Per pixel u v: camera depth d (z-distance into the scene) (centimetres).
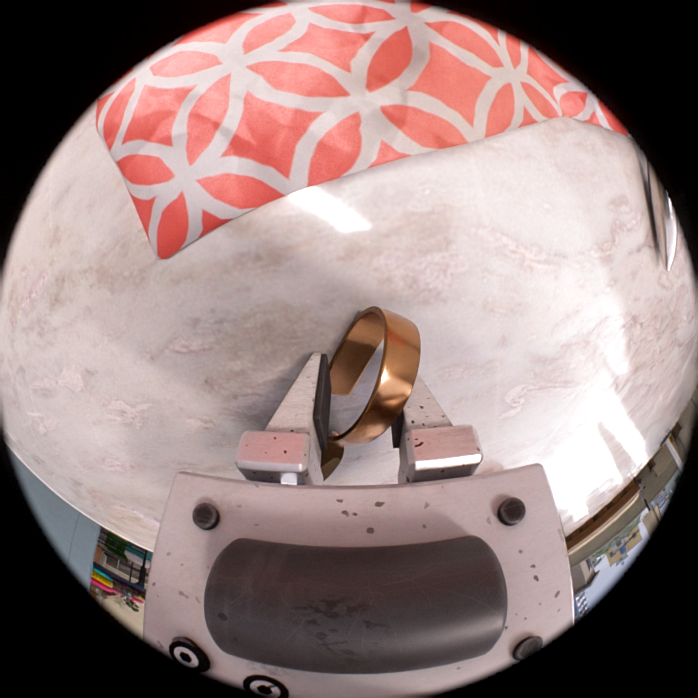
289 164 6.7
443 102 5.2
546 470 20.0
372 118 5.8
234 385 11.4
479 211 8.4
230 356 10.7
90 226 6.8
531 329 11.3
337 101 5.5
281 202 7.9
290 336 10.5
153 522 20.2
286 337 10.5
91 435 12.9
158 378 10.9
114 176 6.1
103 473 15.4
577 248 9.2
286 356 10.9
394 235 8.8
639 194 7.0
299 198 7.9
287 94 5.2
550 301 10.6
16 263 5.9
